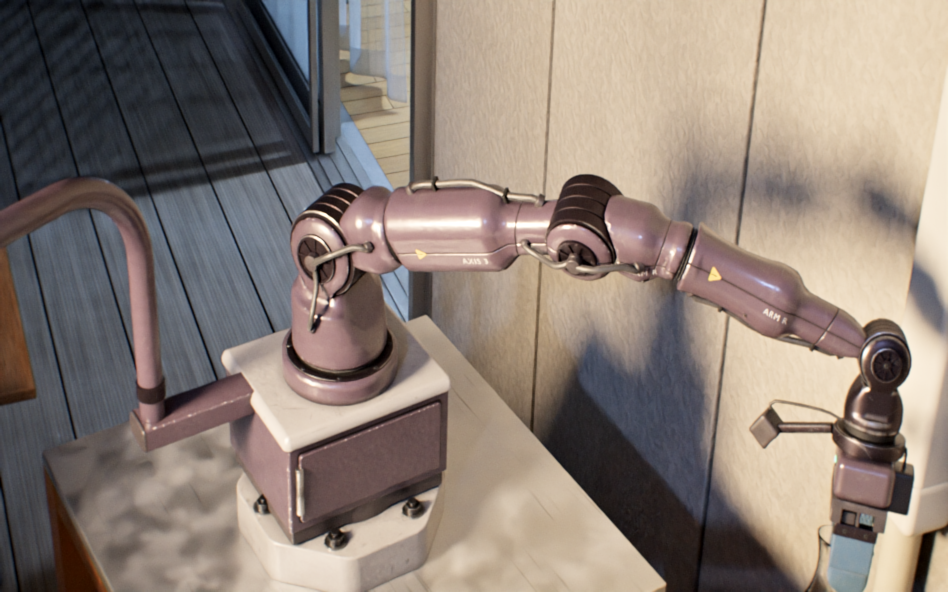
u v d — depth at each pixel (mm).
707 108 2037
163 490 1812
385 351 1681
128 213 1488
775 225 1914
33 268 3564
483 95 2830
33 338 3353
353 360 1638
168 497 1803
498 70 2740
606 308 2439
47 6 4671
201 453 1867
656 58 2155
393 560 1701
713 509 2184
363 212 1563
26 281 3522
